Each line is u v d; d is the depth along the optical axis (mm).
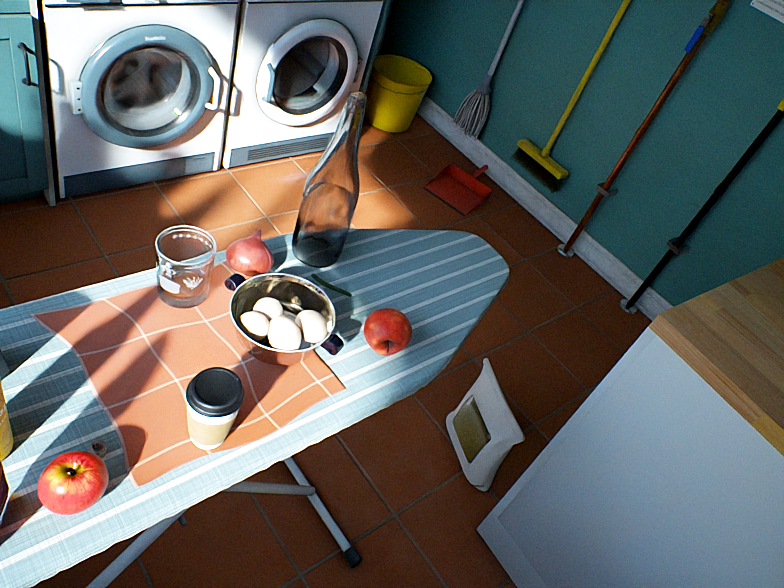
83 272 2069
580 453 1421
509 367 2286
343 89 2645
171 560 1531
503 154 3089
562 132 2805
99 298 922
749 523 1138
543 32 2741
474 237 1273
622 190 2663
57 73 1932
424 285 1132
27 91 1890
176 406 833
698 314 1216
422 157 3131
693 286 2543
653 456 1268
